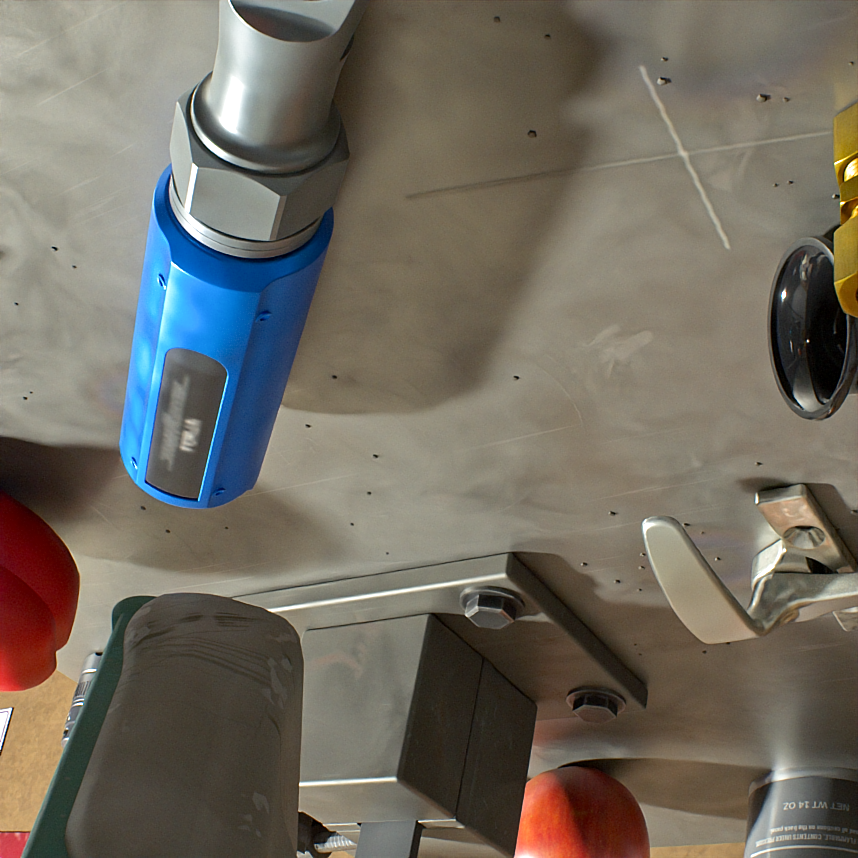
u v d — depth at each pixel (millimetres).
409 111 317
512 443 420
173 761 73
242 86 275
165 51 314
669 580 421
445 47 300
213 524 494
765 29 280
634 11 283
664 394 387
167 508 491
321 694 503
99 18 309
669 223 332
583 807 585
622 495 432
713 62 290
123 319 403
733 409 387
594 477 427
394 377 403
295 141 288
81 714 79
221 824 70
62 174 355
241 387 346
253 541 499
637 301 357
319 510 473
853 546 433
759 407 384
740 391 380
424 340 386
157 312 331
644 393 388
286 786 89
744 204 322
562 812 584
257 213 296
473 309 372
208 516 490
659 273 347
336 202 347
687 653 512
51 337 417
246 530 493
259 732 80
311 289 332
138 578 541
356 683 496
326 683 504
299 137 287
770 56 285
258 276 311
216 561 517
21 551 474
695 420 394
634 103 303
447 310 374
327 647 515
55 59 322
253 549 504
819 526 418
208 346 329
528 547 468
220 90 281
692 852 725
